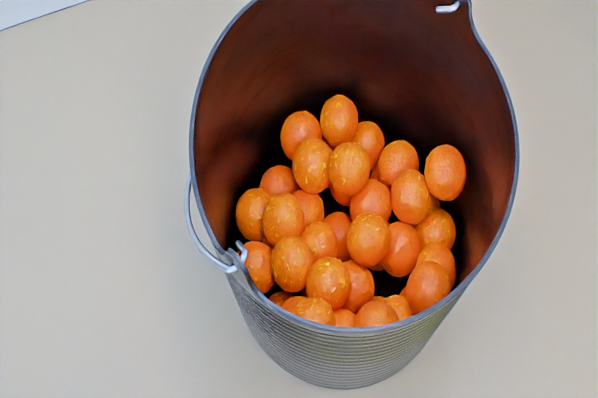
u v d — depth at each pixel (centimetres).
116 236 119.8
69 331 115.1
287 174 117.9
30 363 113.4
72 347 114.3
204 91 102.3
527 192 123.2
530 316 116.8
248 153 116.4
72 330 115.1
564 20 133.4
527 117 127.3
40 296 116.6
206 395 112.5
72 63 129.2
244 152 115.4
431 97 113.9
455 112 111.5
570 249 120.3
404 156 113.5
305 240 111.4
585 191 123.4
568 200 122.8
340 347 96.4
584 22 133.4
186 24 131.7
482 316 116.8
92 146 124.5
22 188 122.1
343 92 118.8
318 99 119.0
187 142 124.9
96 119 126.0
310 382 111.5
